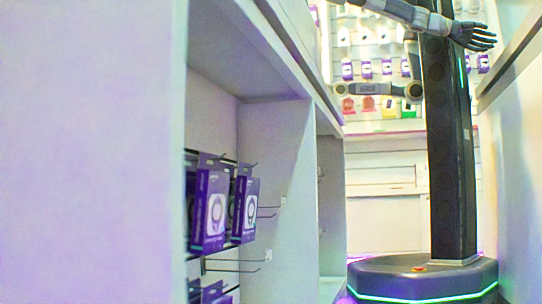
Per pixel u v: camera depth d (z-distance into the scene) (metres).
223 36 0.768
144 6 0.414
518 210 1.135
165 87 0.397
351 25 3.207
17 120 0.444
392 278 1.214
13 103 0.449
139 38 0.411
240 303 1.174
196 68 0.950
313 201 1.154
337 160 1.947
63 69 0.432
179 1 0.415
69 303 0.403
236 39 0.786
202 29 0.731
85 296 0.399
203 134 1.002
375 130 2.927
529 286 0.994
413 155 3.008
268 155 1.196
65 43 0.436
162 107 0.396
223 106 1.134
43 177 0.425
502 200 1.322
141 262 0.386
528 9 2.880
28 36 0.455
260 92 1.183
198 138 0.974
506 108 1.230
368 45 3.032
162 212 0.385
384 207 2.834
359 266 1.382
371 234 2.836
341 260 1.898
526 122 1.038
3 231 0.436
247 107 1.225
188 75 0.933
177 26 0.411
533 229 0.992
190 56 0.868
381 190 2.825
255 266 1.174
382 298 1.234
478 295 1.162
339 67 3.198
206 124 1.021
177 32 0.411
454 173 1.275
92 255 0.400
